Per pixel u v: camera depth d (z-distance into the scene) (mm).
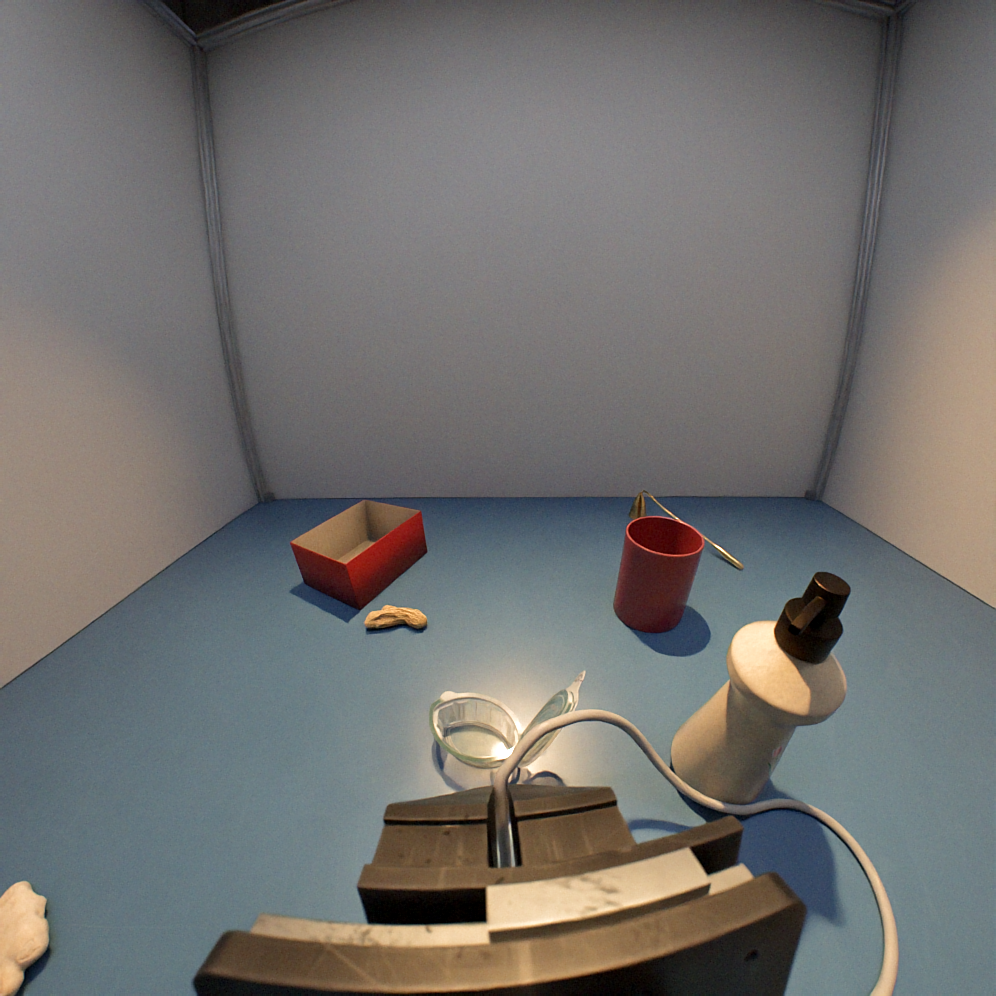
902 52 226
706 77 310
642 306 494
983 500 268
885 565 366
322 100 347
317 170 403
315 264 478
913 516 374
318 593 388
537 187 419
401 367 558
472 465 630
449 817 60
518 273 485
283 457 639
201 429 495
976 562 274
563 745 219
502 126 374
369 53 315
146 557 383
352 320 523
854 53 253
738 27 267
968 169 213
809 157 341
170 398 420
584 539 501
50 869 92
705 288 469
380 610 342
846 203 363
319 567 365
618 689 263
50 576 245
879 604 299
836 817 132
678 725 222
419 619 334
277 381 571
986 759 127
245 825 146
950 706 169
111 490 328
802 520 518
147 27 216
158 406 399
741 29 267
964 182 222
